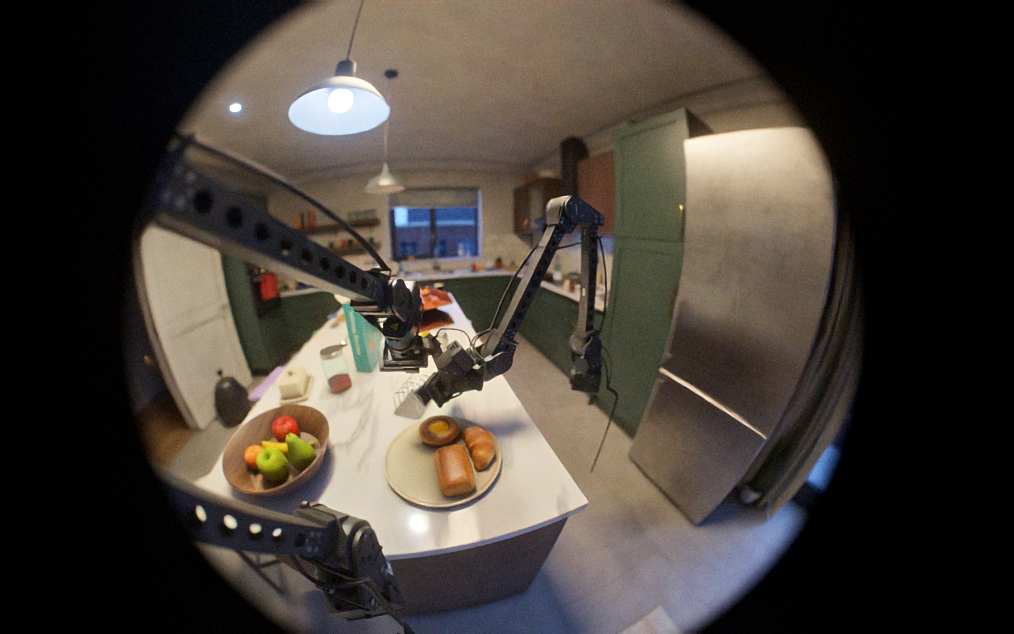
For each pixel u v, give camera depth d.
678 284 1.074
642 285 1.337
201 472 0.771
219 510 0.058
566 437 1.641
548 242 0.529
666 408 1.085
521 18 0.604
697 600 0.378
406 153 2.605
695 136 0.783
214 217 0.076
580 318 0.677
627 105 1.302
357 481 0.398
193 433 1.039
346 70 0.327
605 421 1.765
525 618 0.530
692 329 0.928
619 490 1.146
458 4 0.502
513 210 3.654
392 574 0.221
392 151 2.461
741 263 0.648
